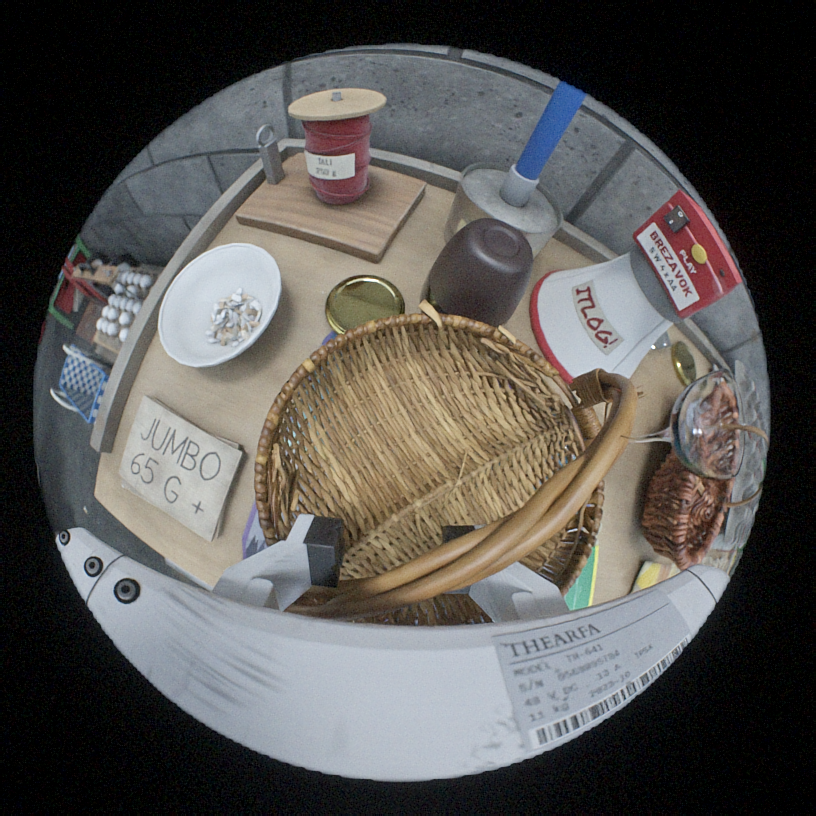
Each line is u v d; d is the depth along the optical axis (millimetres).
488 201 205
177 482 191
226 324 222
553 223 211
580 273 223
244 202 259
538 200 214
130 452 188
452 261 181
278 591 67
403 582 65
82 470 688
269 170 225
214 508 192
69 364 542
